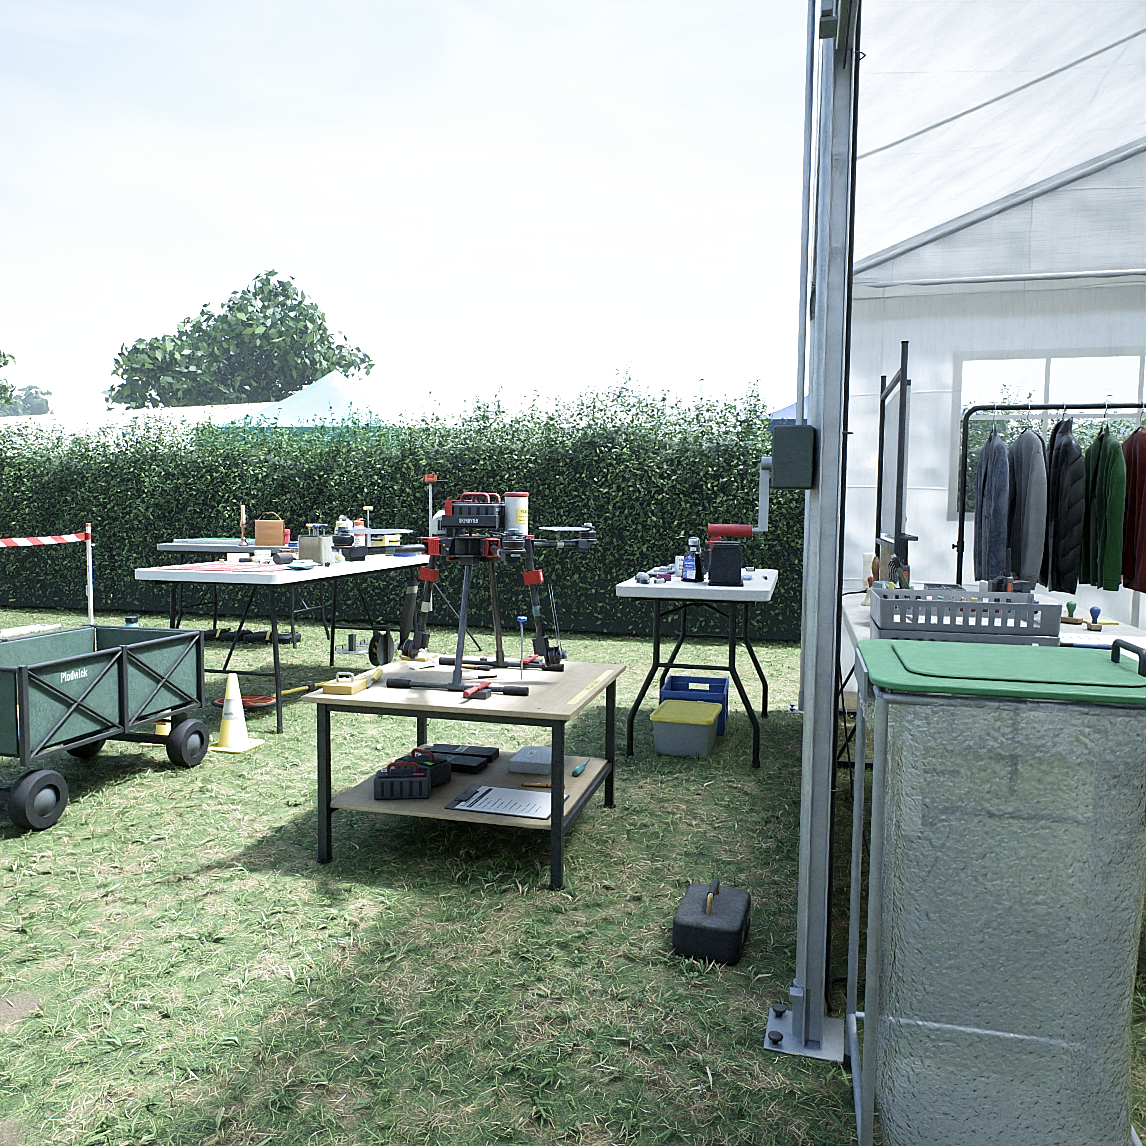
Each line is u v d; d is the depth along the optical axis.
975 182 3.886
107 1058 1.721
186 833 2.893
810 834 1.741
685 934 2.117
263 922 2.285
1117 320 4.239
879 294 4.488
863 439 4.555
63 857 2.688
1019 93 3.005
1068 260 4.306
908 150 3.182
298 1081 1.659
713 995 1.965
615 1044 1.783
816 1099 1.623
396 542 5.585
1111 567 3.852
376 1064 1.679
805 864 1.778
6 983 1.984
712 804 3.192
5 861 2.654
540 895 2.435
